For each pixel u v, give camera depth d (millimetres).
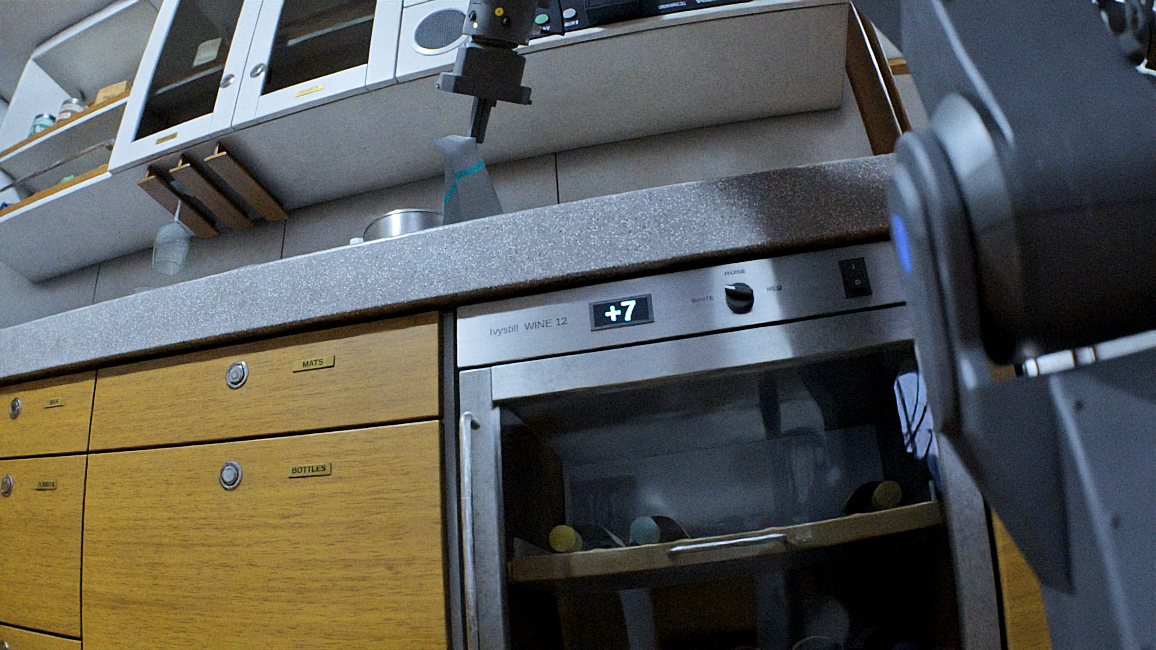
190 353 997
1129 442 274
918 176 349
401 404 896
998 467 312
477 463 850
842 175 864
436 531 830
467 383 888
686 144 1509
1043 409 310
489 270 915
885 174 853
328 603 822
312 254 985
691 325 857
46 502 966
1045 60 331
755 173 890
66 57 1916
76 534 932
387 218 1153
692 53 1311
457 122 1447
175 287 1024
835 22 1239
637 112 1458
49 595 905
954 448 384
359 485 869
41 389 1050
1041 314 316
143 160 1426
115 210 1570
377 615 806
